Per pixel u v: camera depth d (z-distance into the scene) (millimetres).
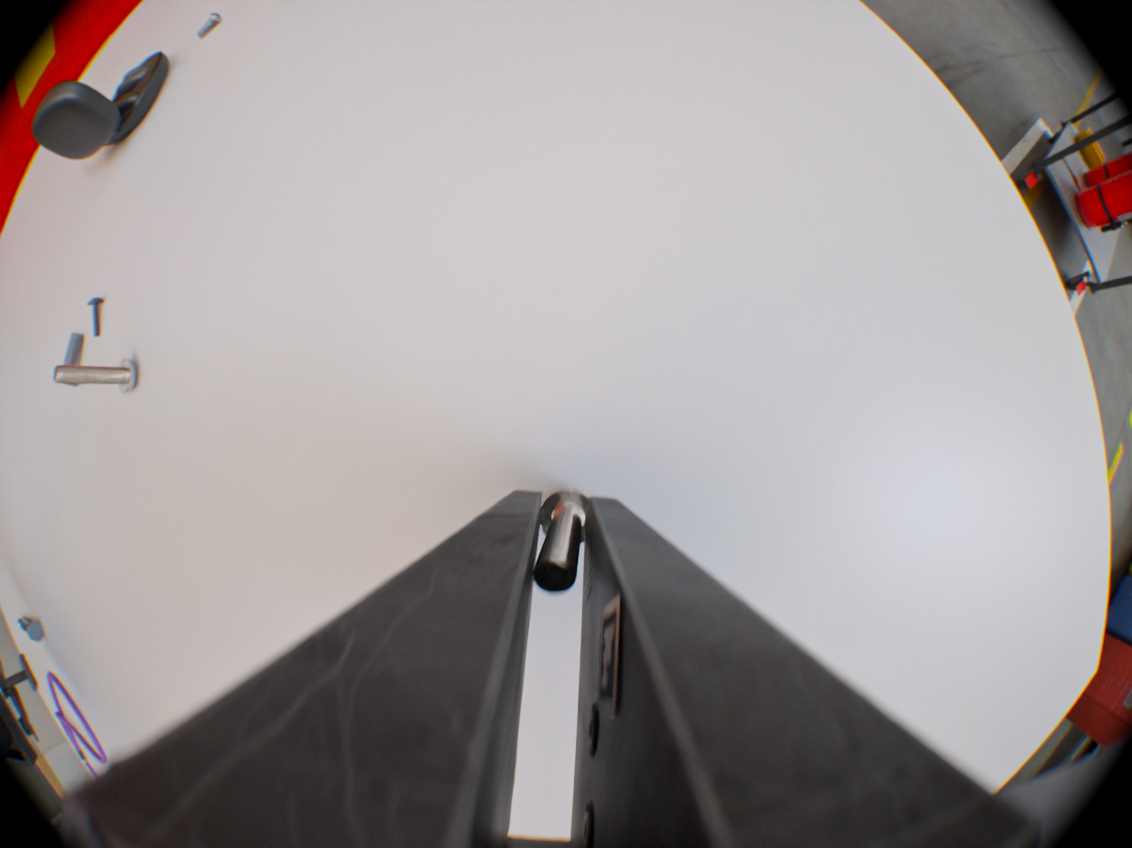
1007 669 105
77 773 405
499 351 117
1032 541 103
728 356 112
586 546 93
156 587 138
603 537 66
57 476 148
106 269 133
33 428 152
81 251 137
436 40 113
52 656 180
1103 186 390
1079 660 97
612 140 111
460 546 54
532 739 124
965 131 95
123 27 133
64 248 140
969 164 97
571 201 113
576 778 58
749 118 106
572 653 121
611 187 112
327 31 116
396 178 117
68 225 139
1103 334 744
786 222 108
